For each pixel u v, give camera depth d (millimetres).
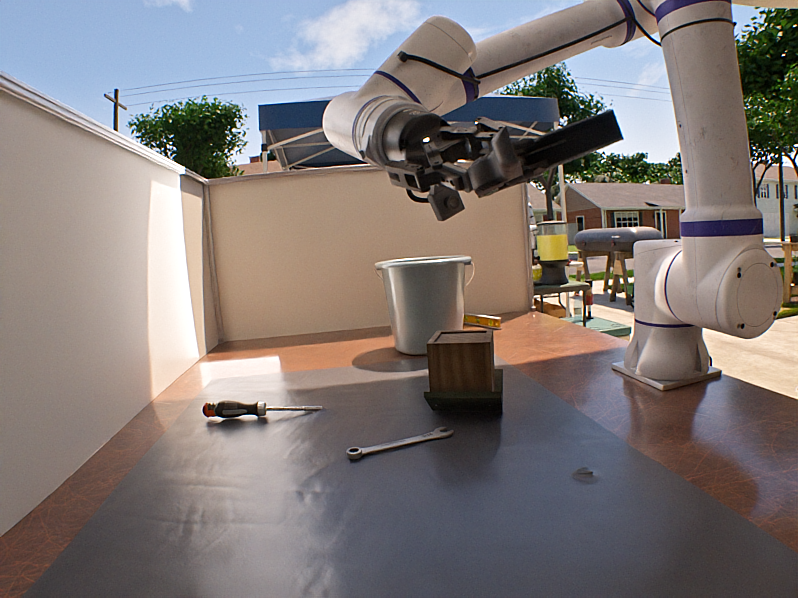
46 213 579
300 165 5452
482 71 698
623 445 586
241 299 1634
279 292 1653
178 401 948
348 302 1695
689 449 534
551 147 345
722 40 549
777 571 296
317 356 1311
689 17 562
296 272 1653
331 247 1661
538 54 675
